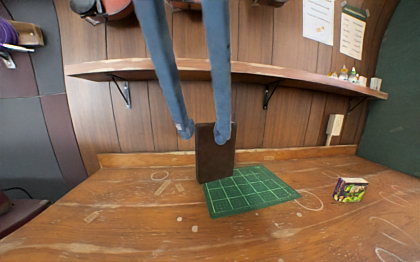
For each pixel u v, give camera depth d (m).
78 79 0.377
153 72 0.329
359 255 0.159
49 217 0.220
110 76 0.328
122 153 0.468
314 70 0.479
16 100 0.352
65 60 0.349
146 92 0.428
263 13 0.391
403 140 0.427
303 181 0.403
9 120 0.367
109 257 0.171
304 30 0.422
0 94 0.338
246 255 0.190
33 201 0.332
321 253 0.176
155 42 0.138
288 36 0.426
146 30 0.128
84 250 0.173
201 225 0.250
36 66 0.333
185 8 0.322
